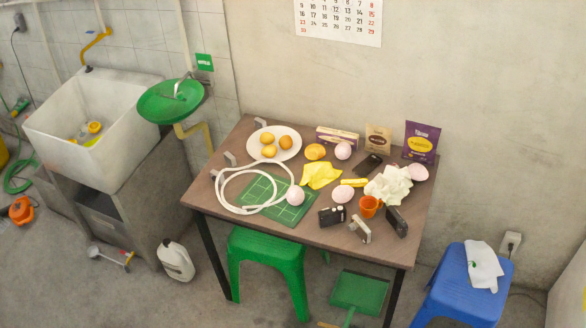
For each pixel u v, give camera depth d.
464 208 1.742
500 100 1.354
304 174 1.564
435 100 1.461
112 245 2.265
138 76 1.878
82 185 2.142
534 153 1.428
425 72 1.404
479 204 1.695
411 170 1.487
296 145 1.666
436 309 1.490
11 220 2.386
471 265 1.548
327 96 1.630
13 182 2.646
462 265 1.568
